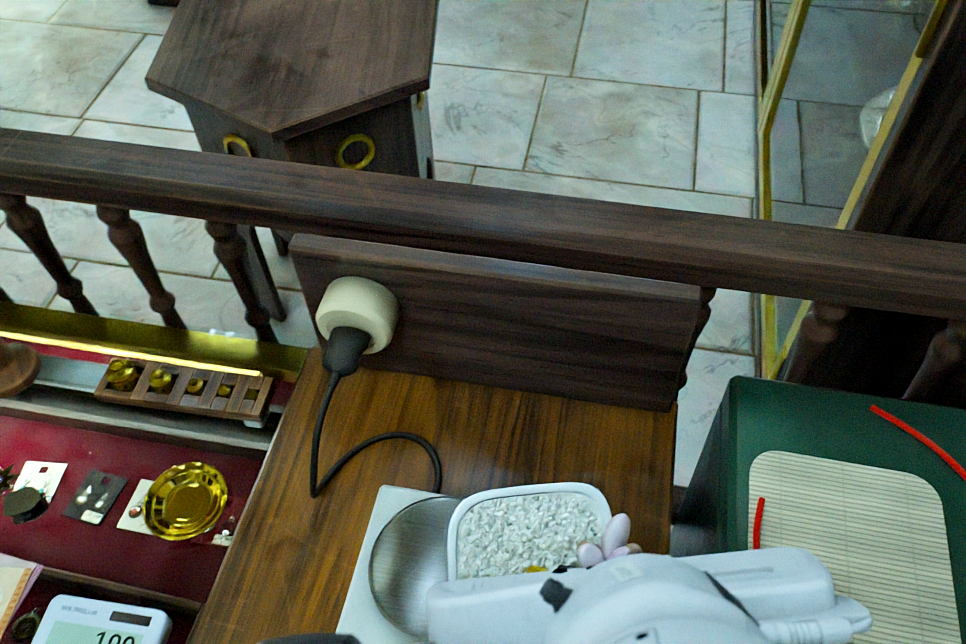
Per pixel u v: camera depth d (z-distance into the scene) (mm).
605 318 675
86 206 1592
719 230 675
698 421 1271
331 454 750
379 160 1102
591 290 650
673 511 1043
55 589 857
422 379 800
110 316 1420
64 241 1534
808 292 665
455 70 1849
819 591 357
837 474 661
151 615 642
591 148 1676
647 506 714
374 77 1007
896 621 588
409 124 1085
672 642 223
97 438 978
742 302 1418
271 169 730
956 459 671
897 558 617
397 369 799
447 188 711
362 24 1080
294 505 719
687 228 677
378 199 704
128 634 634
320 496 724
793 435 687
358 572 640
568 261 691
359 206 700
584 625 278
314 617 659
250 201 714
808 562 387
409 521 654
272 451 753
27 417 991
